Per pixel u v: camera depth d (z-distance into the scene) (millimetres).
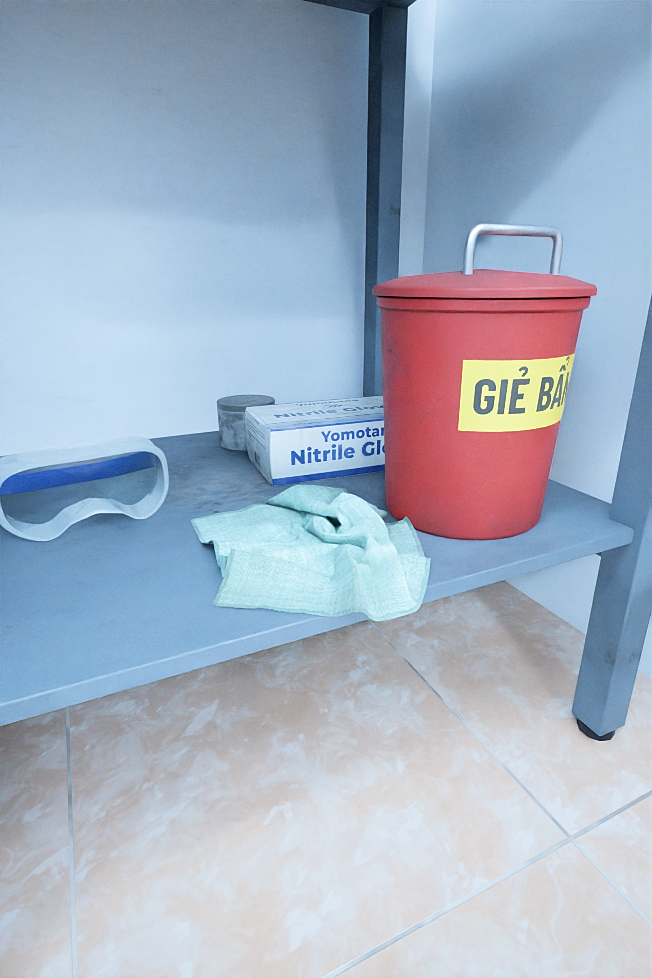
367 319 869
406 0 698
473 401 426
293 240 852
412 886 444
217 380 870
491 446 439
